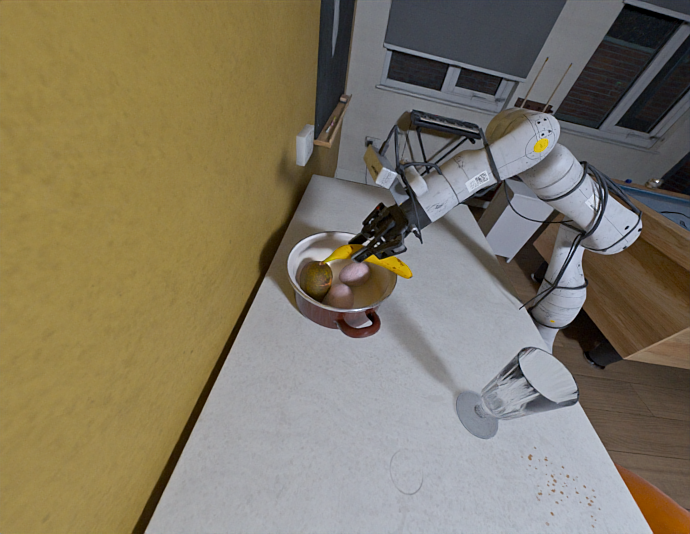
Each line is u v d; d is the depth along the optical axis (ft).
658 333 3.689
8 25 0.398
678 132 7.444
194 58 0.827
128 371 0.773
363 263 1.902
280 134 1.866
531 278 6.673
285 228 2.548
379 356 1.567
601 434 3.914
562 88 6.872
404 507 1.071
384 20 6.142
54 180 0.495
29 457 0.535
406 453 1.216
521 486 1.205
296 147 2.423
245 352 1.430
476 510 1.108
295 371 1.404
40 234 0.487
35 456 0.547
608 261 4.537
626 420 4.168
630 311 4.078
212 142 1.011
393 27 6.182
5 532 0.515
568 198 1.332
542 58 6.464
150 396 0.897
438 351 1.674
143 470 0.929
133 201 0.686
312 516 1.000
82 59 0.508
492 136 1.218
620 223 1.429
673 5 5.668
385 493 1.093
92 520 0.732
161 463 1.039
